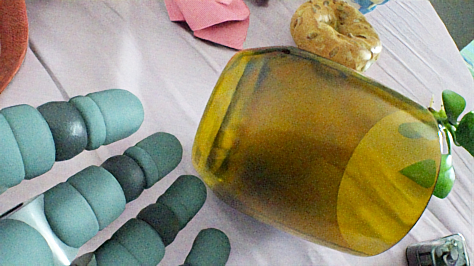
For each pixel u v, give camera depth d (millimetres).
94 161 124
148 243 67
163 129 148
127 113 56
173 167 78
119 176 63
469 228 176
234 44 191
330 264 135
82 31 168
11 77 130
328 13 217
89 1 183
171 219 76
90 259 58
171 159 75
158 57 174
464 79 291
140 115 59
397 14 316
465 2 938
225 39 190
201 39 193
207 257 78
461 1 945
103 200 57
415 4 359
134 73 160
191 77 172
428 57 285
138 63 167
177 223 77
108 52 160
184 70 173
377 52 205
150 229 70
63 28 165
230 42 191
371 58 201
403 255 149
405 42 283
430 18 350
